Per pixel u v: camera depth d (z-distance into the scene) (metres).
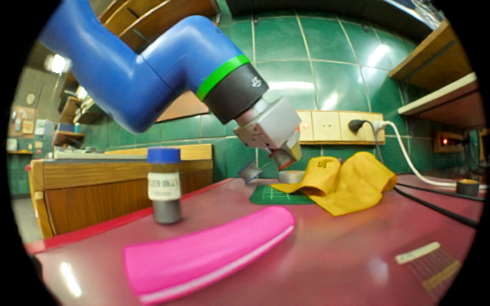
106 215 0.121
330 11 0.366
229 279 0.056
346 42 0.368
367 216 0.106
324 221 0.117
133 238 0.076
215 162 0.474
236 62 0.167
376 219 0.094
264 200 0.195
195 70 0.163
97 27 0.069
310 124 0.375
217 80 0.168
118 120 0.158
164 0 0.515
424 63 0.152
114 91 0.127
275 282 0.053
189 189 0.336
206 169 0.424
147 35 0.523
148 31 0.495
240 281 0.054
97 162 0.117
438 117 0.213
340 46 0.376
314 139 0.371
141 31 0.473
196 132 0.492
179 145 0.508
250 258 0.064
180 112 0.492
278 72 0.429
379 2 0.186
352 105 0.374
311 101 0.406
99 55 0.089
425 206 0.073
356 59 0.364
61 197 0.060
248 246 0.063
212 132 0.478
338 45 0.377
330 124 0.360
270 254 0.078
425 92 0.269
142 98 0.155
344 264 0.055
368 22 0.328
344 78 0.378
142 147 0.559
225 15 0.487
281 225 0.085
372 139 0.328
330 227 0.103
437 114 0.199
